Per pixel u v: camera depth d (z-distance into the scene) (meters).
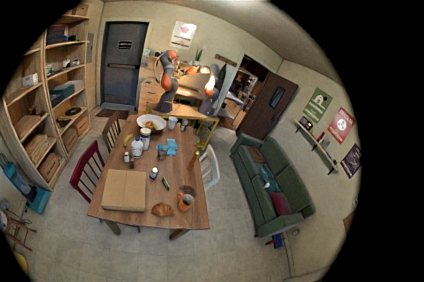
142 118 1.220
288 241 1.423
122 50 1.932
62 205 1.123
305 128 1.464
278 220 1.157
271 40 1.221
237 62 2.006
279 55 1.643
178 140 1.234
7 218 0.399
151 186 0.828
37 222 0.844
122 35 1.671
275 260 1.259
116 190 0.665
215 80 1.611
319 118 1.150
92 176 1.512
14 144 0.557
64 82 1.267
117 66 2.145
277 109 1.995
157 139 1.162
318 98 1.096
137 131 1.168
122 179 0.721
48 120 0.974
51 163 1.151
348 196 0.578
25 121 0.675
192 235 1.374
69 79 1.322
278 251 1.369
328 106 0.925
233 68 2.125
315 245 0.895
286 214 1.166
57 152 1.349
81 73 1.308
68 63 1.016
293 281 0.760
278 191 1.499
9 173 0.518
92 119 2.292
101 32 1.419
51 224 0.927
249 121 2.885
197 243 1.319
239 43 1.683
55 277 0.578
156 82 2.136
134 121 1.268
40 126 1.003
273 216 1.285
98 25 1.261
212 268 1.136
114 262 0.960
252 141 2.182
